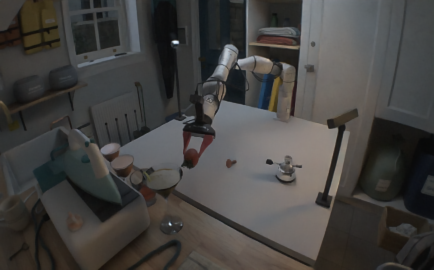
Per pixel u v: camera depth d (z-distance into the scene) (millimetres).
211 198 852
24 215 583
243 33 2467
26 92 1521
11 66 1553
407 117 1325
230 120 1475
